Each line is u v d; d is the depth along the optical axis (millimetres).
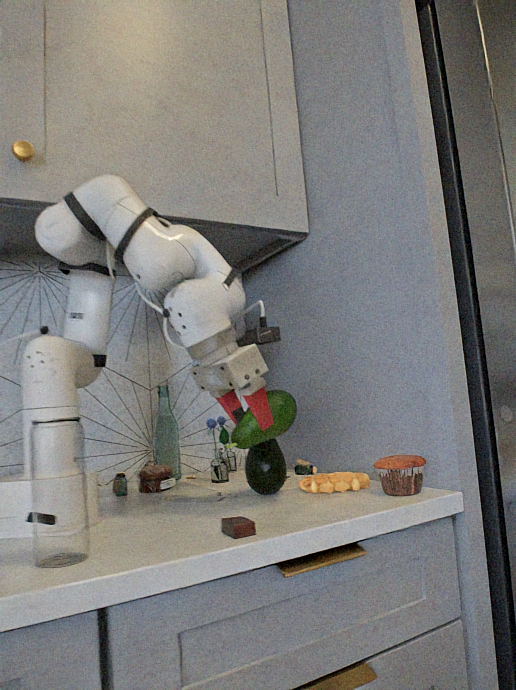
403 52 838
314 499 788
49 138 837
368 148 924
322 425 1057
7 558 571
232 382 701
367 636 654
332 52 1011
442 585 733
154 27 967
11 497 678
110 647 502
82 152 862
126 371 1171
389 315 884
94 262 829
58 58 863
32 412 712
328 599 640
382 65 888
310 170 1083
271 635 594
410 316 842
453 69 813
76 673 479
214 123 1005
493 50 773
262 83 1080
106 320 868
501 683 744
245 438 756
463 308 806
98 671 489
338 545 628
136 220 727
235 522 601
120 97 911
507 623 738
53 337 744
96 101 887
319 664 613
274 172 1062
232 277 750
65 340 763
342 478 839
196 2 1024
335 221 1012
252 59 1076
